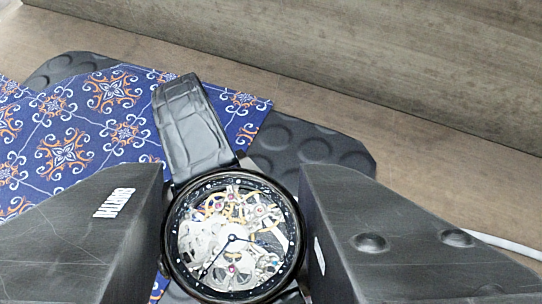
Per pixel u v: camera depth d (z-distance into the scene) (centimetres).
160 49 36.4
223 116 30.8
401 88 29.1
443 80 26.9
